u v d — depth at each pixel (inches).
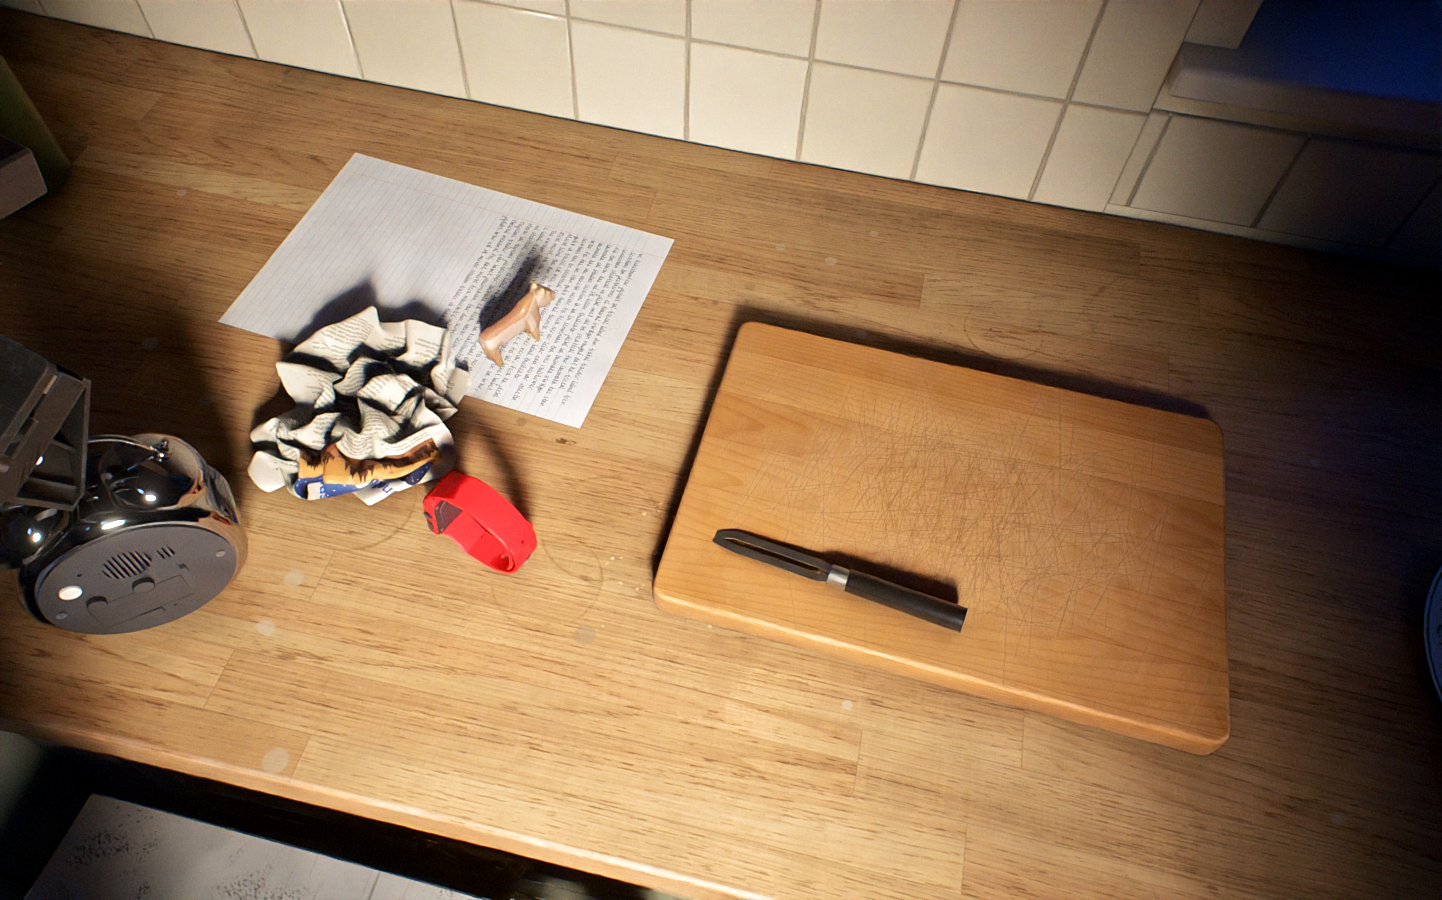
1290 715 26.19
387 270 33.47
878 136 35.53
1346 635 27.49
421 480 28.67
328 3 36.29
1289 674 26.81
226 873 25.06
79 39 39.32
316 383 29.60
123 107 37.33
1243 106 30.76
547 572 27.58
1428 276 35.03
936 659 25.69
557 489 29.06
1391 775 25.45
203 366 31.01
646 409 30.76
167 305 32.28
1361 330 33.57
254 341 31.62
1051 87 32.73
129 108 37.32
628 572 27.67
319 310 32.40
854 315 33.20
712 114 36.31
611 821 24.05
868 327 32.93
